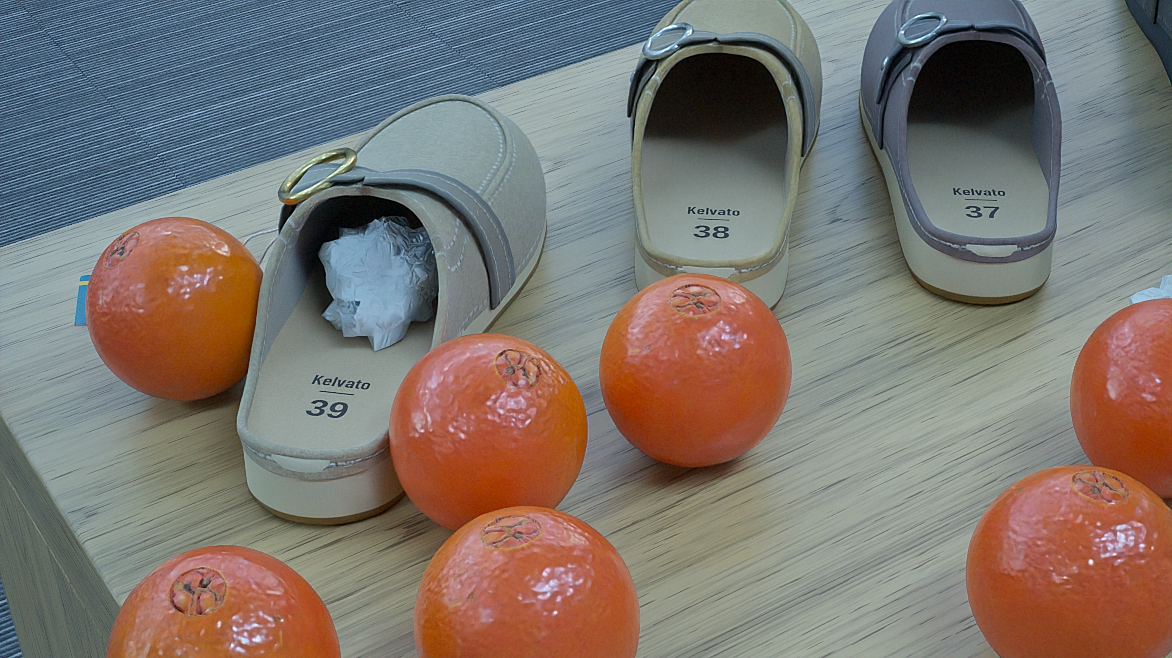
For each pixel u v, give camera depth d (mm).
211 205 953
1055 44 1083
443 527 749
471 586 615
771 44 899
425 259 812
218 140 2602
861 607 708
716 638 696
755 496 762
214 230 795
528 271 885
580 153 989
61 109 2683
